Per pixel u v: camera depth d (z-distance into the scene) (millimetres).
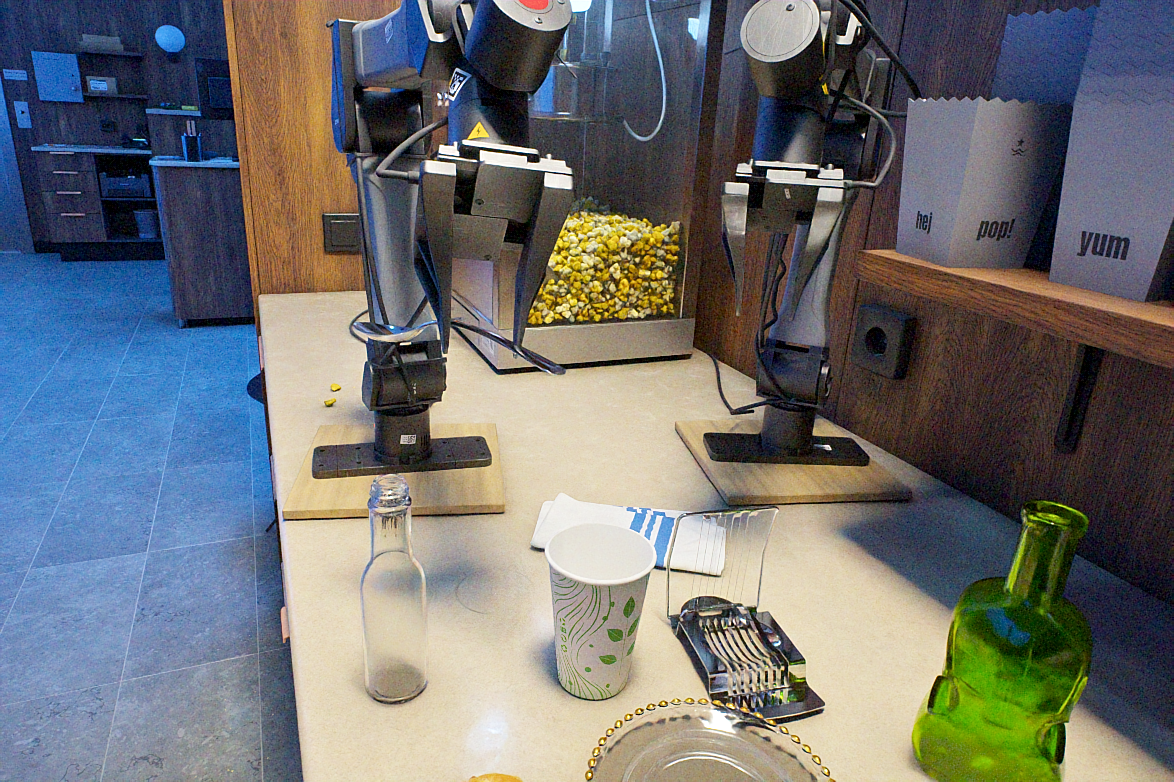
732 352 1340
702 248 1399
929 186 596
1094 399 760
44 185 5953
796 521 826
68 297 5155
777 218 642
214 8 6416
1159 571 718
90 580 2180
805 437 932
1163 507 710
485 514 805
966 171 555
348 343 1361
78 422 3216
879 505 873
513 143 505
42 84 6066
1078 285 532
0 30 5921
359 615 634
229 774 1578
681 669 592
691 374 1295
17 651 1889
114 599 2104
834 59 636
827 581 719
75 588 2141
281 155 1600
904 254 635
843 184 567
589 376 1257
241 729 1692
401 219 785
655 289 1311
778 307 1209
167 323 4690
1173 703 585
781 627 649
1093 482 768
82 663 1861
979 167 555
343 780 478
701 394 1202
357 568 699
